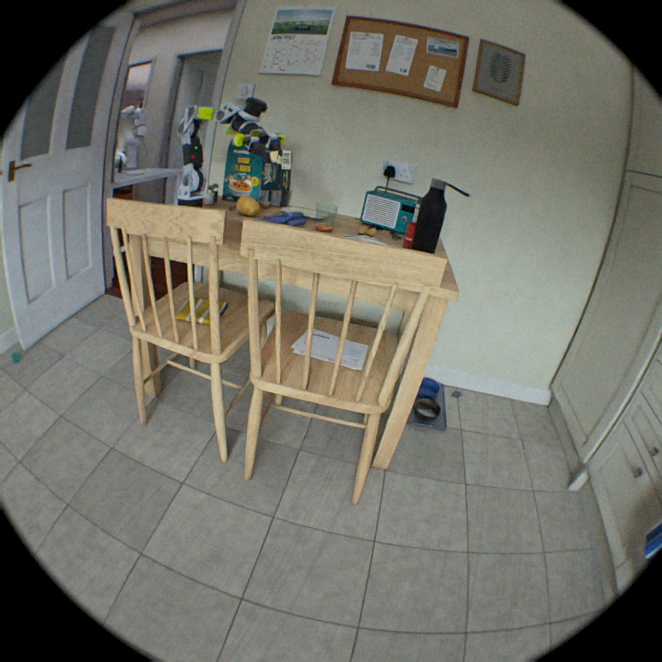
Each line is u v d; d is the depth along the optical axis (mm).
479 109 1264
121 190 5168
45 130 1048
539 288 1567
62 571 548
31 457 854
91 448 1030
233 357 1760
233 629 624
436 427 1533
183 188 1052
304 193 1581
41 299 1419
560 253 1469
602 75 989
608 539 807
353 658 598
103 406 1236
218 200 1511
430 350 1044
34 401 1093
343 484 1201
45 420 1038
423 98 1282
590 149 1205
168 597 653
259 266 1044
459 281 1636
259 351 901
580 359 1479
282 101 1393
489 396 1831
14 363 1225
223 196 1527
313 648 618
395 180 1487
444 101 1270
